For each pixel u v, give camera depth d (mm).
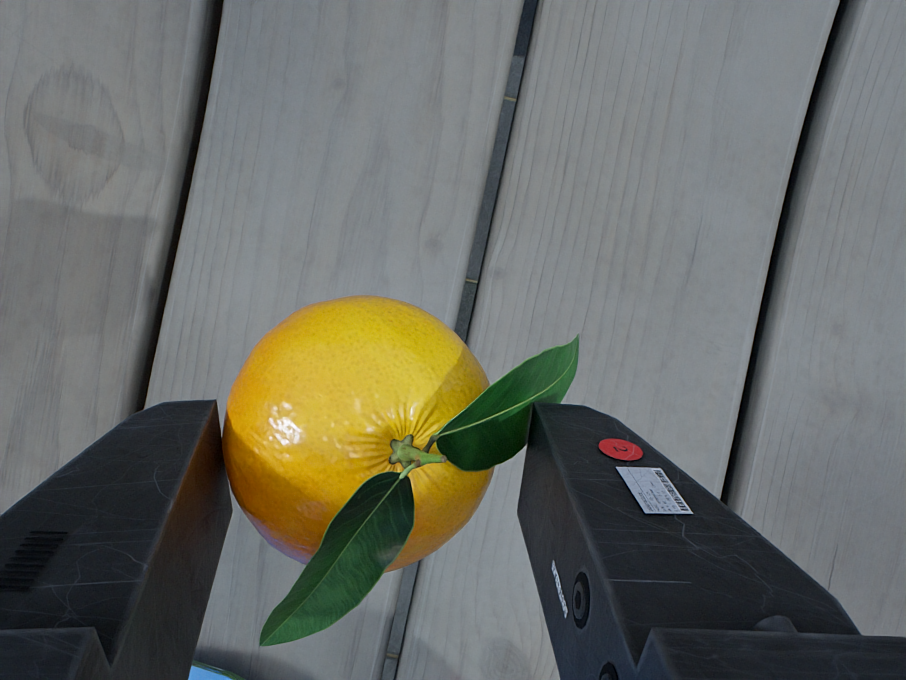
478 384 122
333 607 130
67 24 295
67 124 301
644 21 297
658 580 90
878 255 314
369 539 123
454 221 310
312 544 128
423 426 117
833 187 309
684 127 304
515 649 340
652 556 94
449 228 310
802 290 316
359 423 113
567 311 317
